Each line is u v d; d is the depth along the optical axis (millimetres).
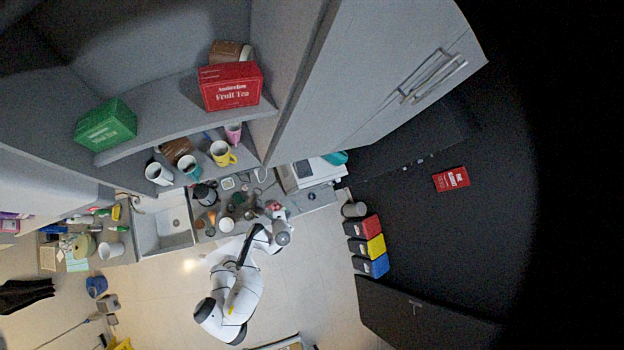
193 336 1518
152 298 1644
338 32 107
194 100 300
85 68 205
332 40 119
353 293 1643
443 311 438
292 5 120
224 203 1085
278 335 1527
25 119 104
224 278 649
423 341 510
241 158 590
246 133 621
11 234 440
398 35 93
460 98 318
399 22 75
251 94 261
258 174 1142
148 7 155
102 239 997
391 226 1302
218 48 241
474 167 389
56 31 101
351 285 1677
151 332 1500
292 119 287
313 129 353
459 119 246
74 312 1072
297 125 316
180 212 1411
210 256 1054
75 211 416
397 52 121
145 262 1772
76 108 215
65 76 172
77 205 368
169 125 282
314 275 1740
